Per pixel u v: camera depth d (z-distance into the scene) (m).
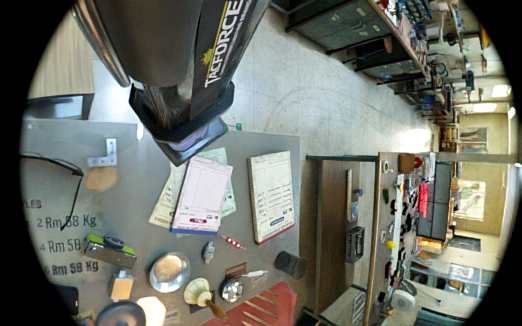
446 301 4.648
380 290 2.054
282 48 2.068
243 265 0.765
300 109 2.294
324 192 2.297
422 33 2.619
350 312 3.499
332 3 1.735
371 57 2.983
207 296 0.597
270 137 0.830
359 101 3.269
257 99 1.882
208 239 0.666
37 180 0.375
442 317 3.995
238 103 1.747
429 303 4.697
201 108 0.128
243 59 1.760
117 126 0.485
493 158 5.092
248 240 0.777
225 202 0.697
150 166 0.542
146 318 0.521
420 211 6.710
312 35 2.188
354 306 3.533
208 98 0.119
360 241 2.863
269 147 0.828
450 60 3.788
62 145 0.409
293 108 2.215
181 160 0.262
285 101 2.128
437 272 6.086
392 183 2.061
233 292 0.677
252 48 1.817
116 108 1.165
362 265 3.678
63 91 0.485
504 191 7.986
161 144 0.257
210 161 0.639
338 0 1.693
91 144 0.449
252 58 1.823
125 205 0.504
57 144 0.402
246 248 0.772
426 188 6.483
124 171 0.500
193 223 0.610
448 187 6.051
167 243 0.578
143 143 0.528
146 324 0.520
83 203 0.441
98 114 1.103
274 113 2.031
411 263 6.689
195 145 0.274
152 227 0.550
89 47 0.517
